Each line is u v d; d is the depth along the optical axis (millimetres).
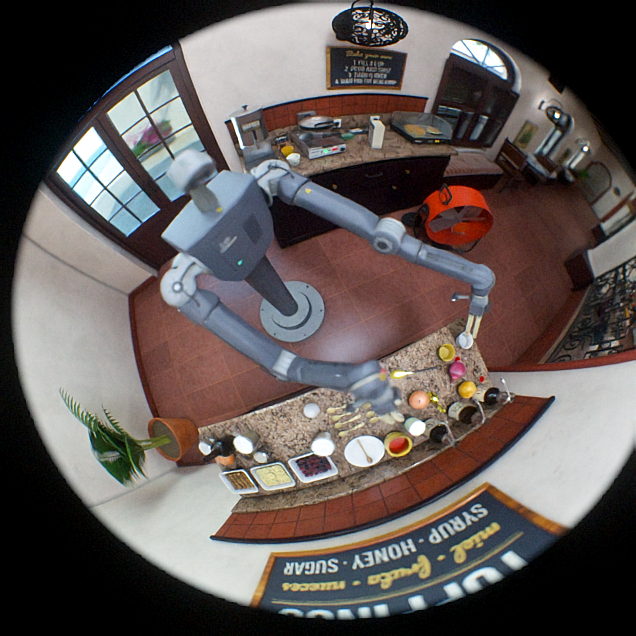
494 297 1857
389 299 1831
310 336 1738
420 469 553
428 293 1851
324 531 349
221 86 507
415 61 564
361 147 1178
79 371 658
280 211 1382
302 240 1963
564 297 1893
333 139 1087
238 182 480
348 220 608
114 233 1057
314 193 585
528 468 255
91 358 869
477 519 195
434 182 1687
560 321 1583
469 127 1394
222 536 289
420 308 1814
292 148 1096
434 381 803
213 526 361
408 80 801
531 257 2022
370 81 802
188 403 1548
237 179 484
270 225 704
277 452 717
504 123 1241
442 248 1924
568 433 237
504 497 210
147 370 1601
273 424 751
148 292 1828
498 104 920
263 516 469
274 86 684
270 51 356
